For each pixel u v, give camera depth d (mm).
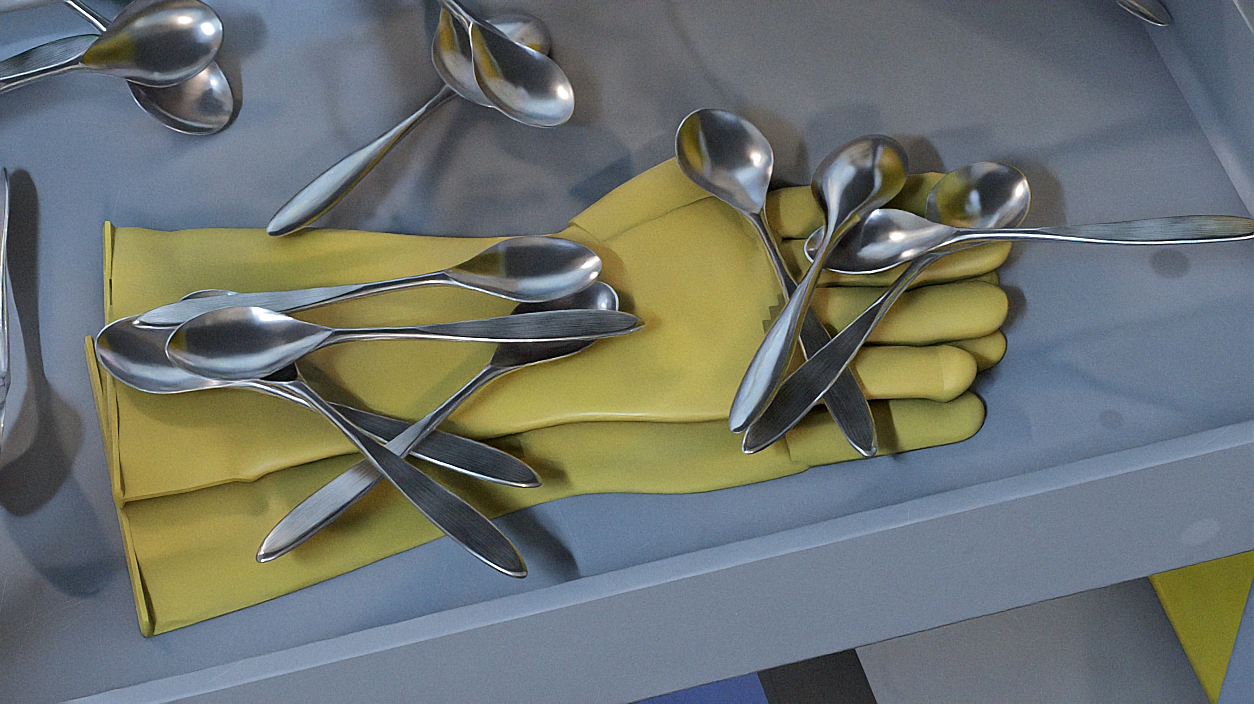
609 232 1045
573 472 1000
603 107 1102
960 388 1011
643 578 913
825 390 996
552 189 1078
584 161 1086
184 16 1095
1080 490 941
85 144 1088
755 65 1115
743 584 926
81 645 960
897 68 1115
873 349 1018
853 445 989
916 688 1383
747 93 1107
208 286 1028
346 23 1126
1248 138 1077
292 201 1046
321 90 1105
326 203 1047
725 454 1004
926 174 1070
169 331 1011
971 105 1105
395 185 1078
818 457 1004
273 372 978
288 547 955
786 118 1100
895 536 931
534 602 908
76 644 960
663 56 1118
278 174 1080
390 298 1028
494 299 1026
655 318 1022
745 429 969
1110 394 1026
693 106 1103
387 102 1102
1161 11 1116
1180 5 1110
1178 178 1085
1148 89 1111
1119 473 940
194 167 1082
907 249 1030
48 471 1000
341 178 1055
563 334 999
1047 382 1028
